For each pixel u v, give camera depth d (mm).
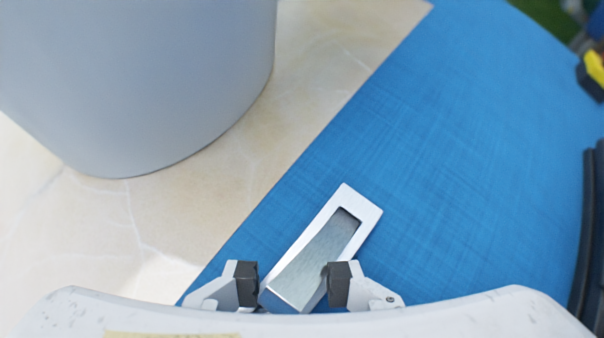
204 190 195
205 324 74
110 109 122
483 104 259
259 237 184
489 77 283
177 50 121
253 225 188
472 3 381
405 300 171
